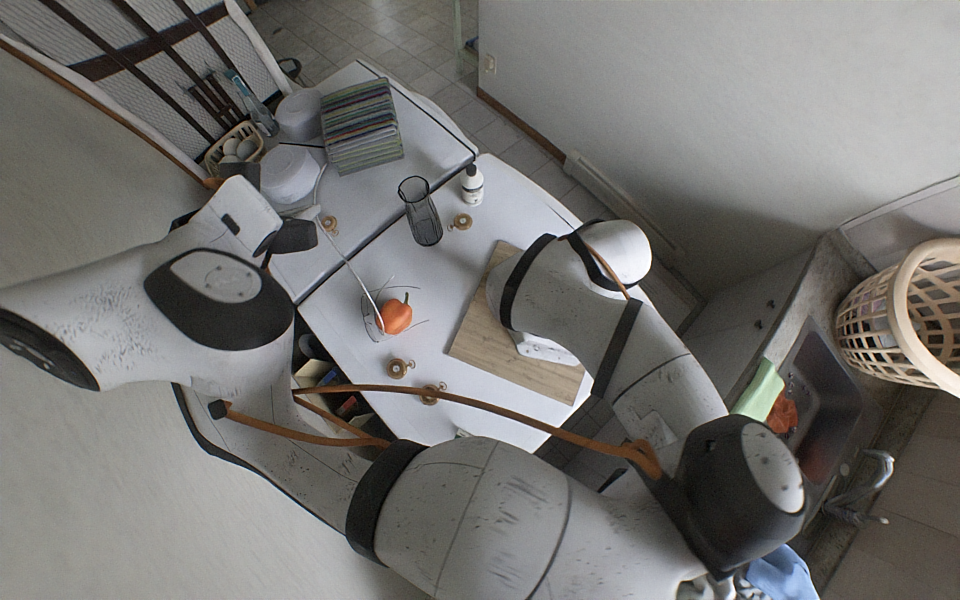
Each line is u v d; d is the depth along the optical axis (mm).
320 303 789
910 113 620
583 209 1945
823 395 969
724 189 1247
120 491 225
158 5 544
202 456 347
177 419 347
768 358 842
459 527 146
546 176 1988
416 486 171
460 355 763
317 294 795
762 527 144
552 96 1640
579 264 404
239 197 232
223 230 238
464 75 2171
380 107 784
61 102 583
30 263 296
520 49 1520
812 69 682
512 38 1491
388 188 869
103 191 478
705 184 1313
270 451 232
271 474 223
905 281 619
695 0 769
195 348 163
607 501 188
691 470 183
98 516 204
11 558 174
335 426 787
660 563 157
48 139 466
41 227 336
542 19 1264
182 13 569
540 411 750
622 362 325
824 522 732
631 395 313
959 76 567
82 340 130
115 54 546
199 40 617
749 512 148
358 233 839
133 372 151
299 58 2232
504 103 1991
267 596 273
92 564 188
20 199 345
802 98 744
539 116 1846
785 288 1038
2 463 193
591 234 422
